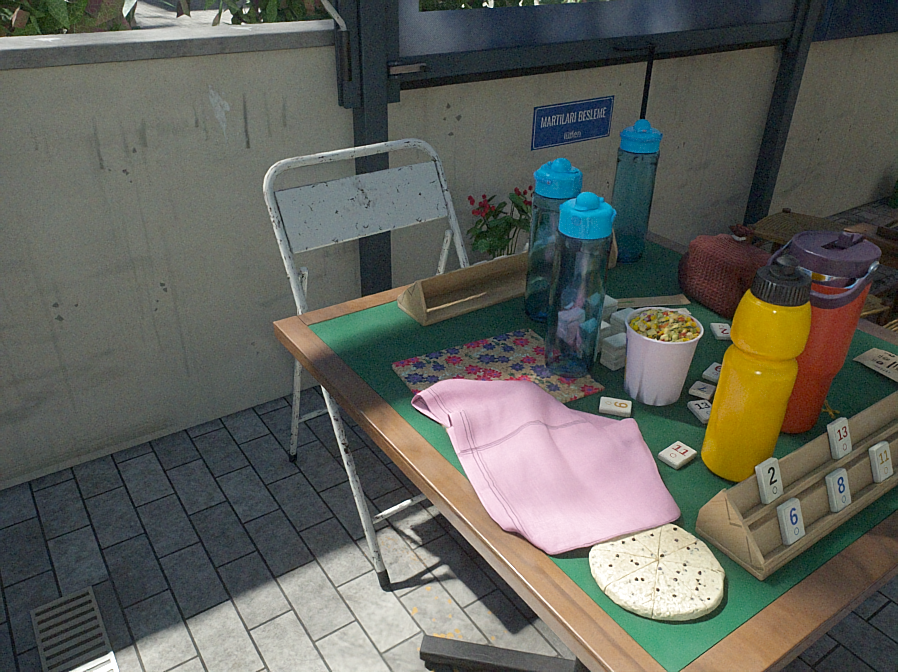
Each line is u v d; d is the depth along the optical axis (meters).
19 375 1.763
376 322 1.138
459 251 1.751
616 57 2.314
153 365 1.949
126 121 1.661
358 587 1.607
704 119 2.828
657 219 2.924
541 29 2.124
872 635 1.523
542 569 0.709
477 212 2.101
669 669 0.618
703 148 2.900
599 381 1.002
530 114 2.324
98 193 1.691
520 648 1.479
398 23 1.838
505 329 1.125
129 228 1.764
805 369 0.844
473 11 1.971
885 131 3.674
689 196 2.980
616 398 0.967
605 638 0.642
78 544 1.704
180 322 1.941
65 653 1.450
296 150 1.924
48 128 1.580
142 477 1.909
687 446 0.868
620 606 0.673
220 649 1.466
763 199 3.110
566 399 0.957
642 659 0.624
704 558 0.709
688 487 0.817
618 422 0.902
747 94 2.914
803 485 0.752
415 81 1.953
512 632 1.512
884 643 1.507
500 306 1.192
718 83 2.785
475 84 2.157
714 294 1.171
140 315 1.871
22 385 1.777
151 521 1.771
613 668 0.616
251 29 1.791
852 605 0.694
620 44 2.299
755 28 2.637
